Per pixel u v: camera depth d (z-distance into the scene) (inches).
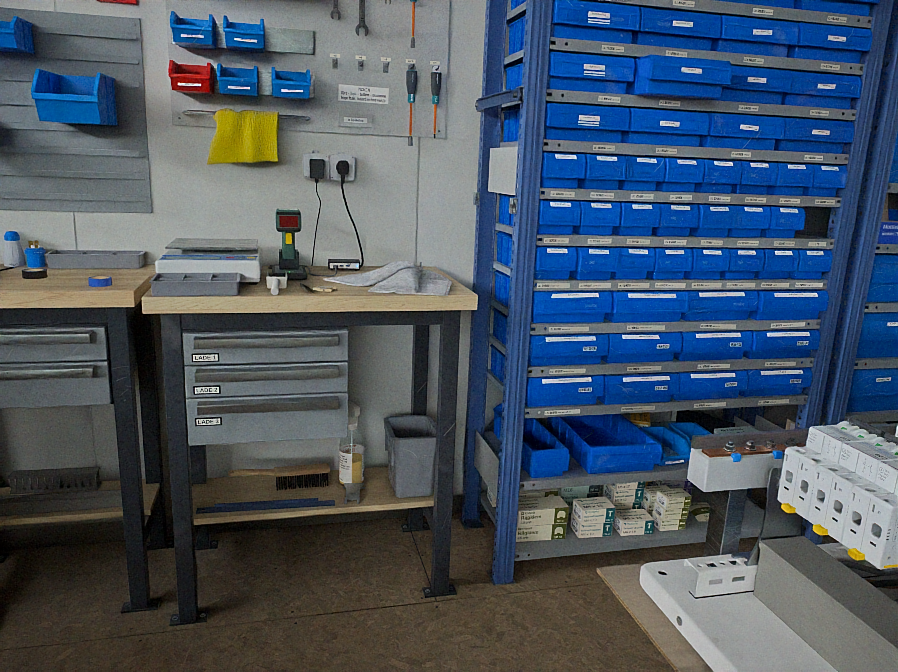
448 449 75.25
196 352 66.18
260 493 83.13
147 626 72.55
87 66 74.91
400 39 81.35
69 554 84.95
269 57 78.57
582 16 68.11
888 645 20.17
